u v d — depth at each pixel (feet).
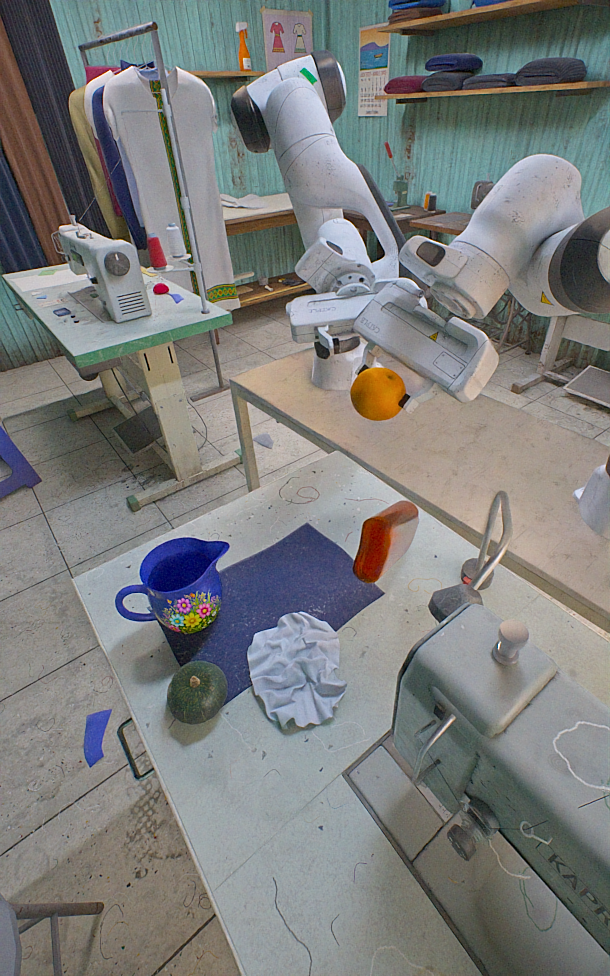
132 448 7.284
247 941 1.403
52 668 4.753
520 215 1.685
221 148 10.782
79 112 7.370
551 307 1.785
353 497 2.931
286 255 13.102
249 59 9.711
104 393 9.335
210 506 6.596
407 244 1.759
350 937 1.401
